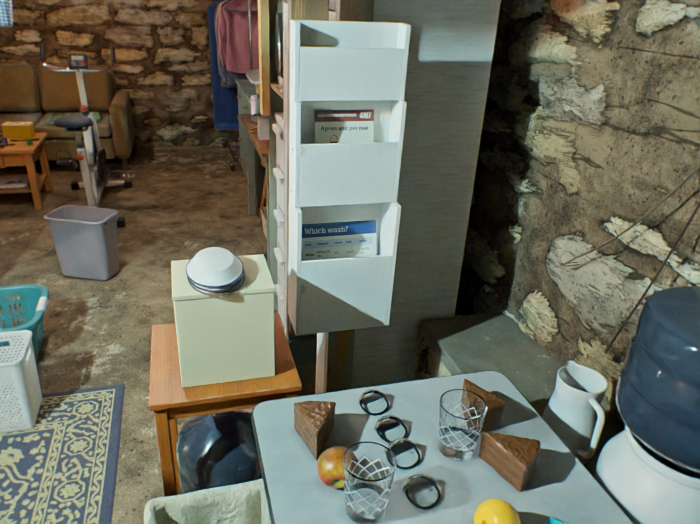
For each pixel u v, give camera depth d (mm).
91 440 2171
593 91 1475
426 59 1571
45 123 5017
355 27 1336
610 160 1455
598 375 1341
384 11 1488
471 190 1787
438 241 1836
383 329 1931
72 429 2220
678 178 1262
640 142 1363
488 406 1164
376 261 1526
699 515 983
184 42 5750
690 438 1153
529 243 1821
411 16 1511
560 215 1668
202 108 6059
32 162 4158
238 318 1303
